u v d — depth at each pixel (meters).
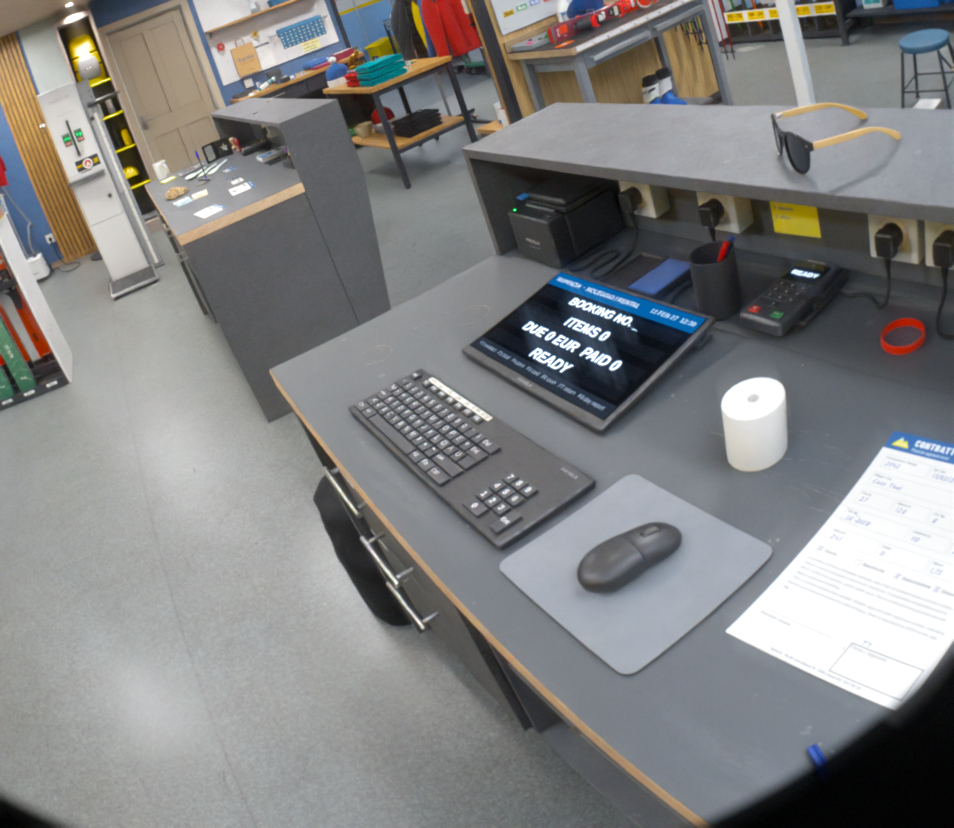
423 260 3.933
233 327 2.671
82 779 0.982
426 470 0.830
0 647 1.526
